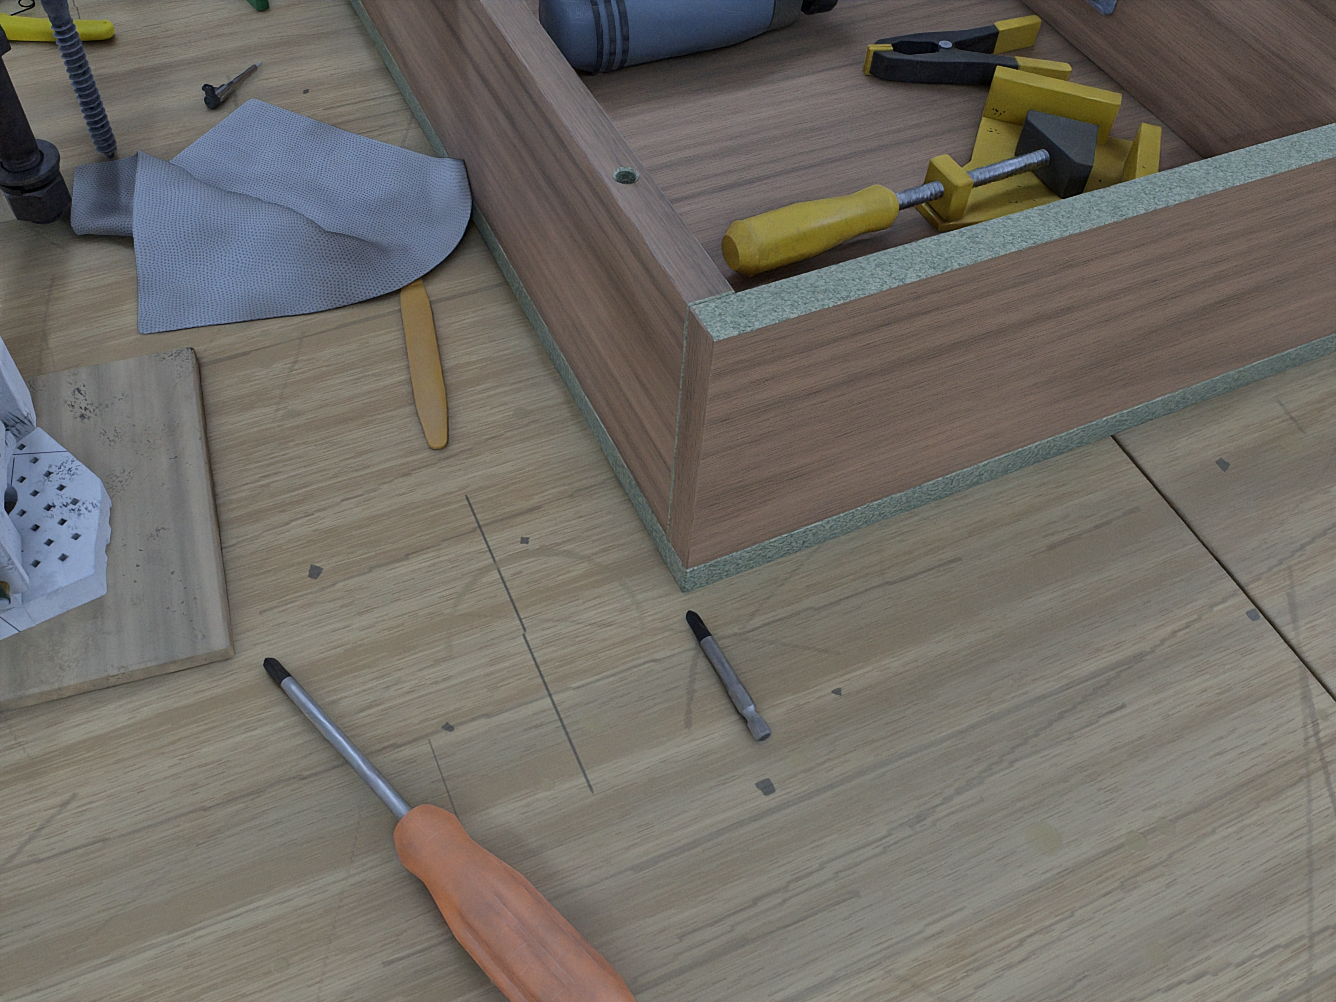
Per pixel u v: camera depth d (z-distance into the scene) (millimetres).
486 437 564
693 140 684
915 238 640
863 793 463
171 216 632
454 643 495
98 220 632
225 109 711
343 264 611
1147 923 437
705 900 435
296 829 443
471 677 486
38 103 708
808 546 532
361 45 759
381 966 415
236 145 689
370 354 593
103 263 625
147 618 482
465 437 563
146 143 688
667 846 447
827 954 425
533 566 521
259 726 468
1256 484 570
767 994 415
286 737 466
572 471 554
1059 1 766
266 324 603
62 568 477
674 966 420
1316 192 495
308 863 436
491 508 539
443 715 475
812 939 428
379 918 425
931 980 421
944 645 506
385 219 654
